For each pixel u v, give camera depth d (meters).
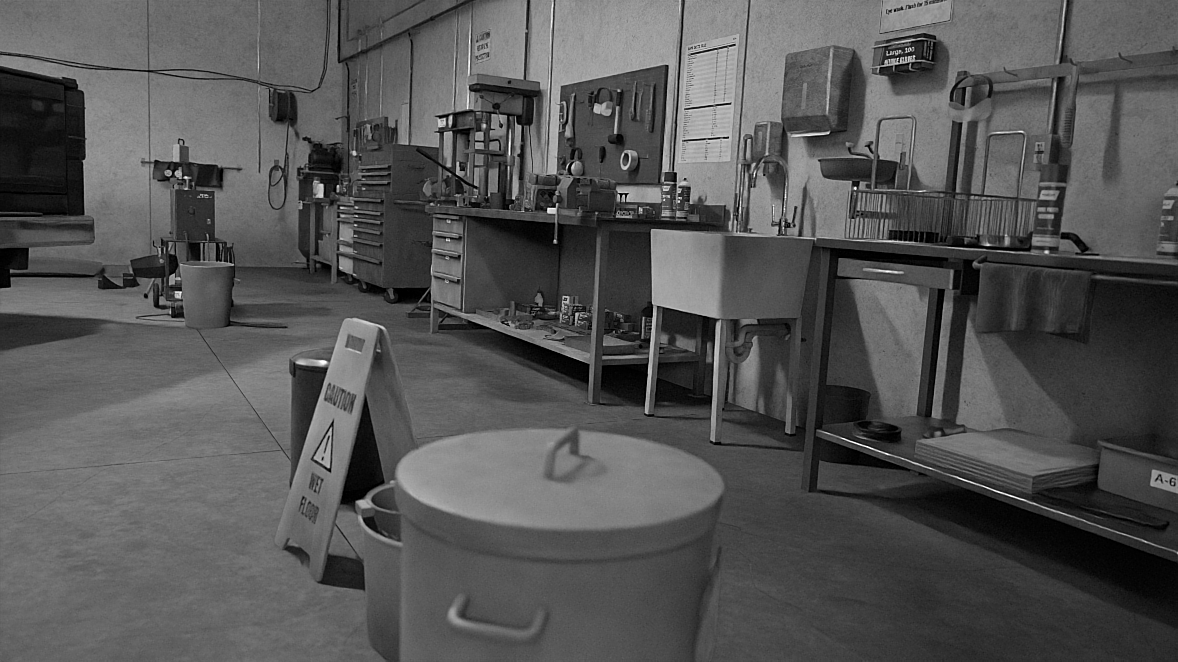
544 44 6.129
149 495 2.639
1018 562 2.479
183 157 7.177
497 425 3.700
